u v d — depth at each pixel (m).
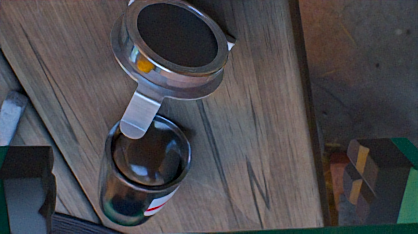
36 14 0.282
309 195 0.332
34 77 0.315
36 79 0.316
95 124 0.332
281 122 0.295
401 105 1.512
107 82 0.305
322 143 1.483
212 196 0.354
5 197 0.114
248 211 0.357
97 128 0.334
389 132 1.589
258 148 0.313
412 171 0.125
